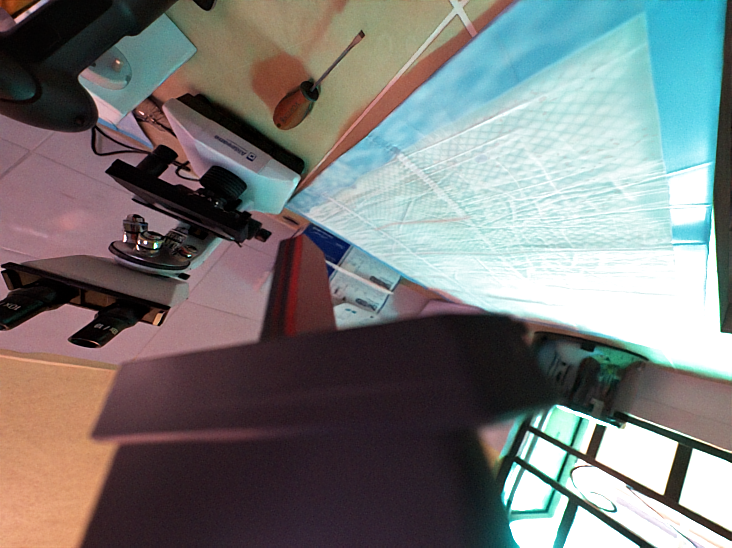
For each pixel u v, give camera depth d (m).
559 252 0.311
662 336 0.470
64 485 0.533
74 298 0.240
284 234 0.698
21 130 0.442
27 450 0.499
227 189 0.322
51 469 0.521
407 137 0.223
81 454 0.542
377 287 0.720
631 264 0.286
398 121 0.206
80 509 0.552
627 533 0.658
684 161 0.160
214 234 0.364
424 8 0.135
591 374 0.668
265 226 0.670
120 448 0.052
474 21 0.132
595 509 0.718
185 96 0.265
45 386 0.501
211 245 0.399
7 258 0.451
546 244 0.305
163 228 0.560
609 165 0.180
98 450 0.556
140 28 0.138
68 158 0.474
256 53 0.200
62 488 0.532
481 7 0.126
